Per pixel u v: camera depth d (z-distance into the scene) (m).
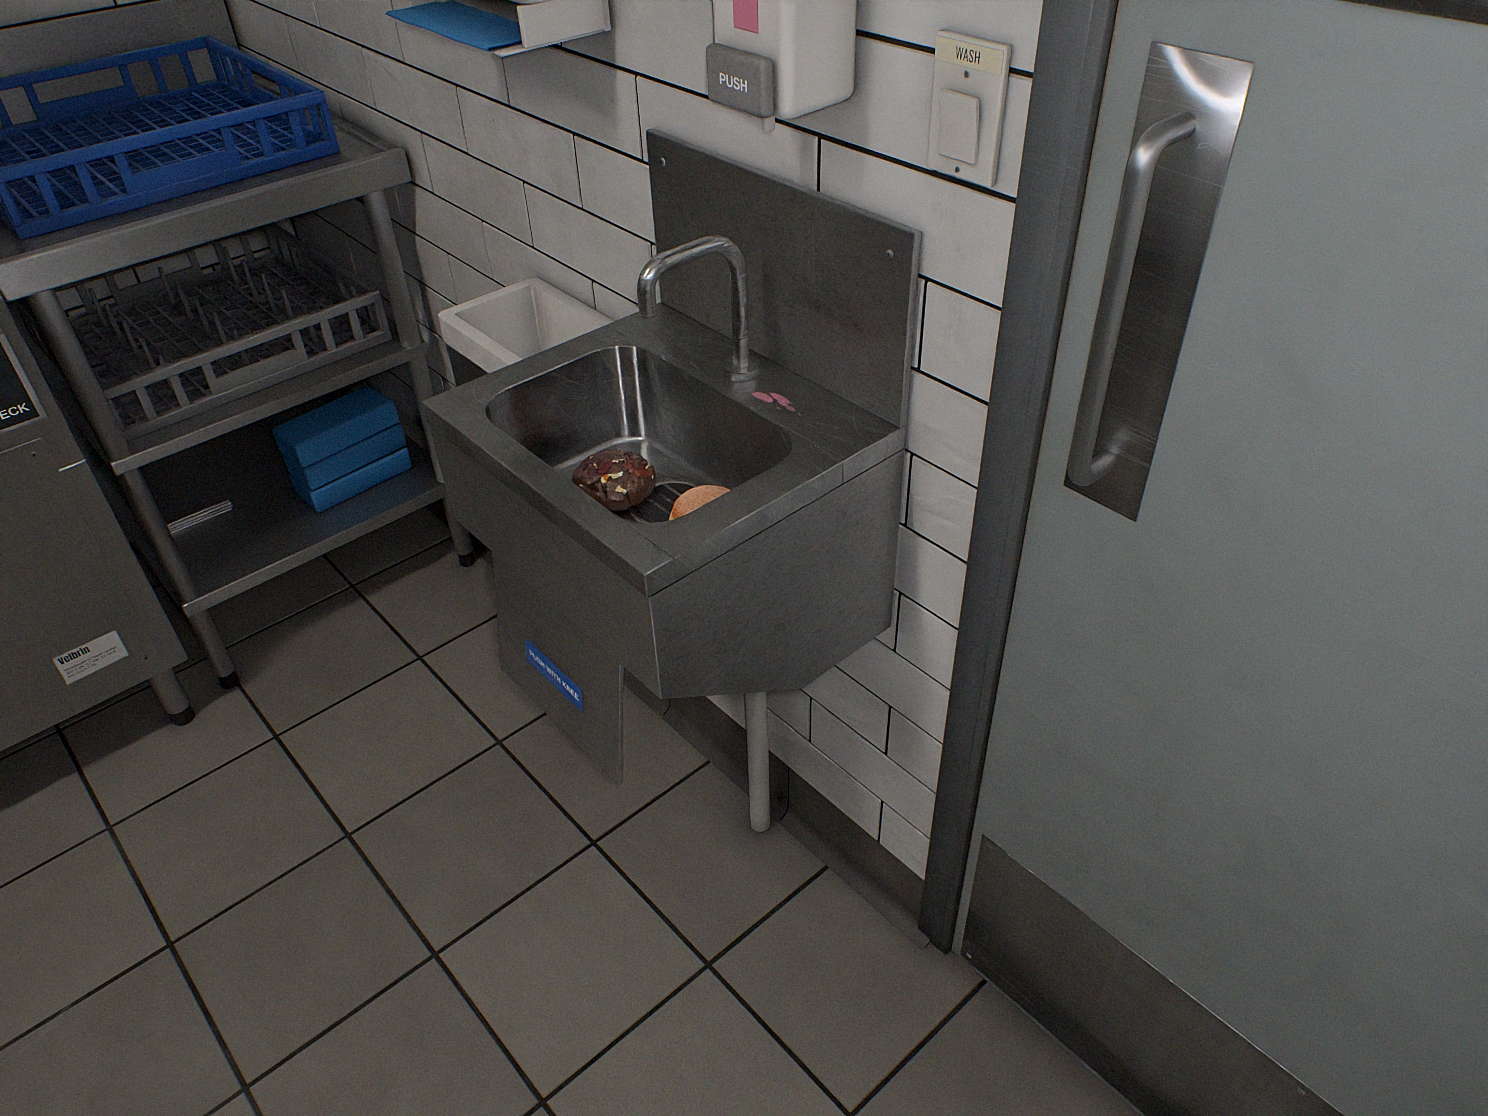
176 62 2.103
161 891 1.762
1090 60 0.817
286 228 2.331
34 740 2.021
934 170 0.986
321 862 1.796
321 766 1.953
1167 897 1.200
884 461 1.169
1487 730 0.828
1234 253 0.809
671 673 1.088
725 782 1.900
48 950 1.687
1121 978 1.333
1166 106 0.796
